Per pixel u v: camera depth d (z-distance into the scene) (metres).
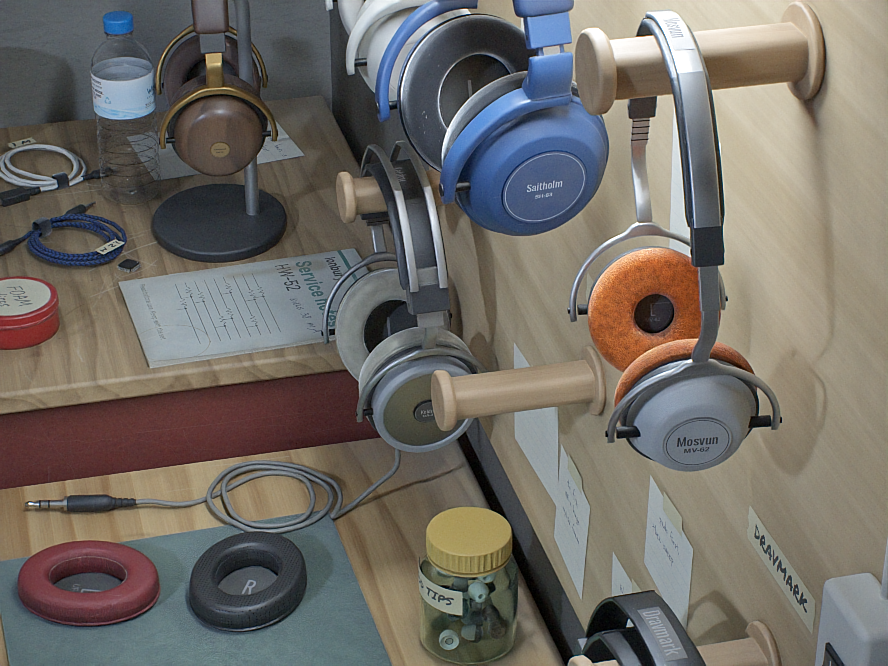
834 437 0.931
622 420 0.916
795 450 0.978
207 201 1.949
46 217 1.951
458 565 1.469
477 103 1.124
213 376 1.725
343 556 1.619
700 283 0.853
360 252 1.891
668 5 1.071
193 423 1.756
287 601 1.547
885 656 0.871
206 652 1.520
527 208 1.139
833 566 0.950
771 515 1.018
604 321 0.987
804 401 0.959
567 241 1.303
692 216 0.850
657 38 0.885
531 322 1.411
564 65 1.086
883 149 0.845
